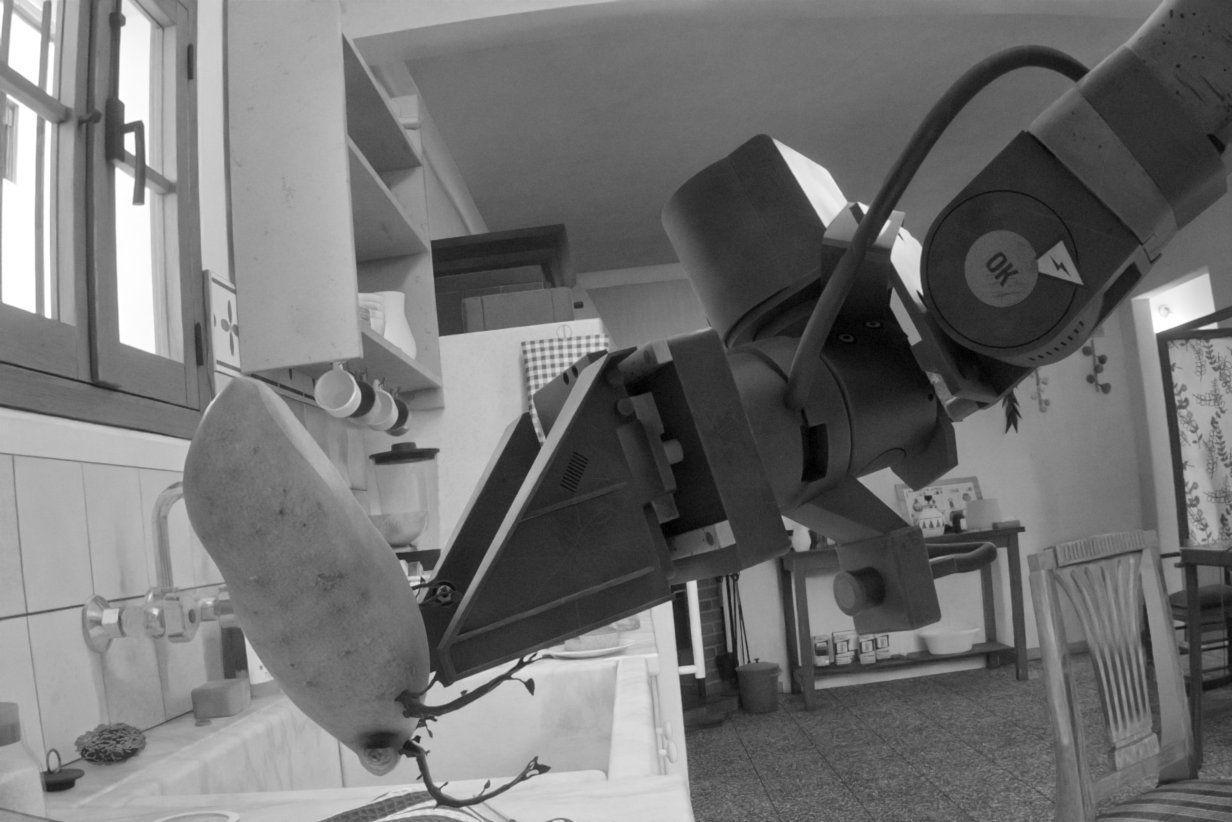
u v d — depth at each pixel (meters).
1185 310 6.044
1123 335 6.046
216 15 1.603
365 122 2.048
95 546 1.096
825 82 3.526
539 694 1.434
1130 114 0.297
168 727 1.189
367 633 0.294
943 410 0.383
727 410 0.316
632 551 0.319
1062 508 6.090
